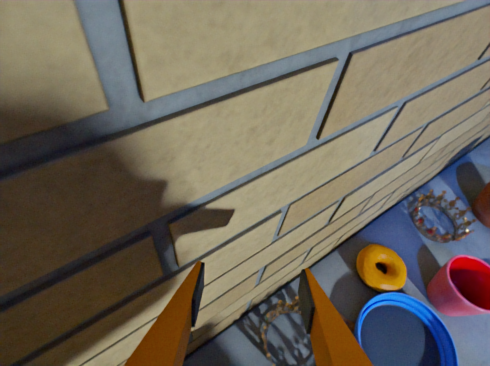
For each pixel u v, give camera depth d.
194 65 0.105
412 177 0.614
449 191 0.813
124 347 0.285
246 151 0.167
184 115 0.120
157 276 0.216
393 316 0.597
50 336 0.184
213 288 0.325
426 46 0.209
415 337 0.577
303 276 0.172
